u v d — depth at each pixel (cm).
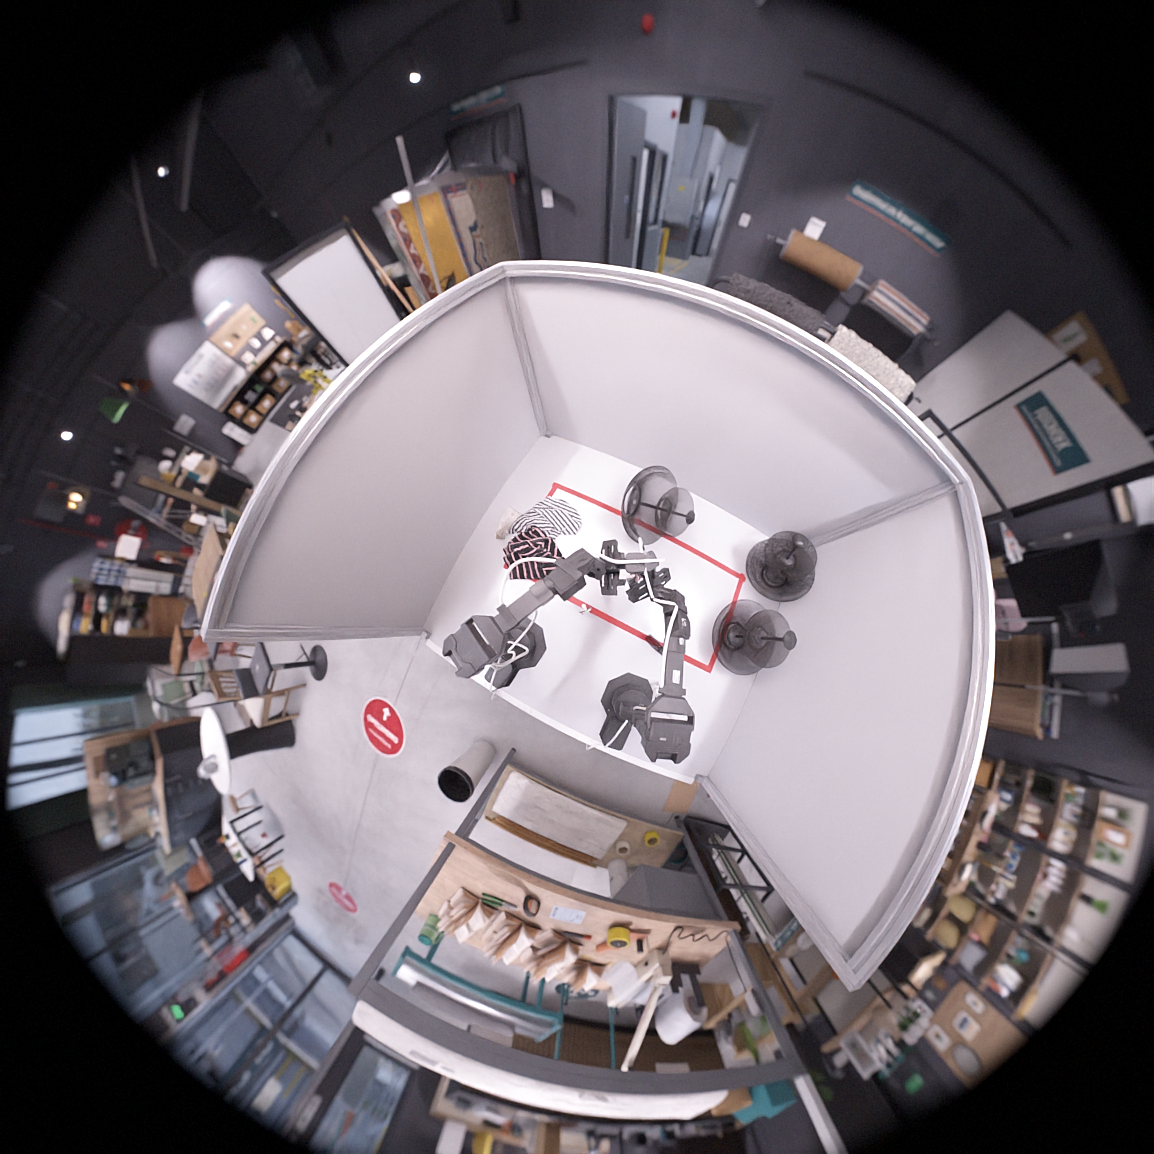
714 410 53.9
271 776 122.2
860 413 29.9
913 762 18.6
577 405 76.5
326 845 110.7
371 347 24.6
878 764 24.5
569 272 31.0
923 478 28.4
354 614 50.2
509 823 111.6
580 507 92.5
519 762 141.1
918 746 19.2
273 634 27.3
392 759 138.2
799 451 48.8
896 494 36.9
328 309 51.8
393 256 169.1
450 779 108.0
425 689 150.8
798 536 58.9
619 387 61.7
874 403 26.2
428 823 127.3
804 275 98.7
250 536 19.7
